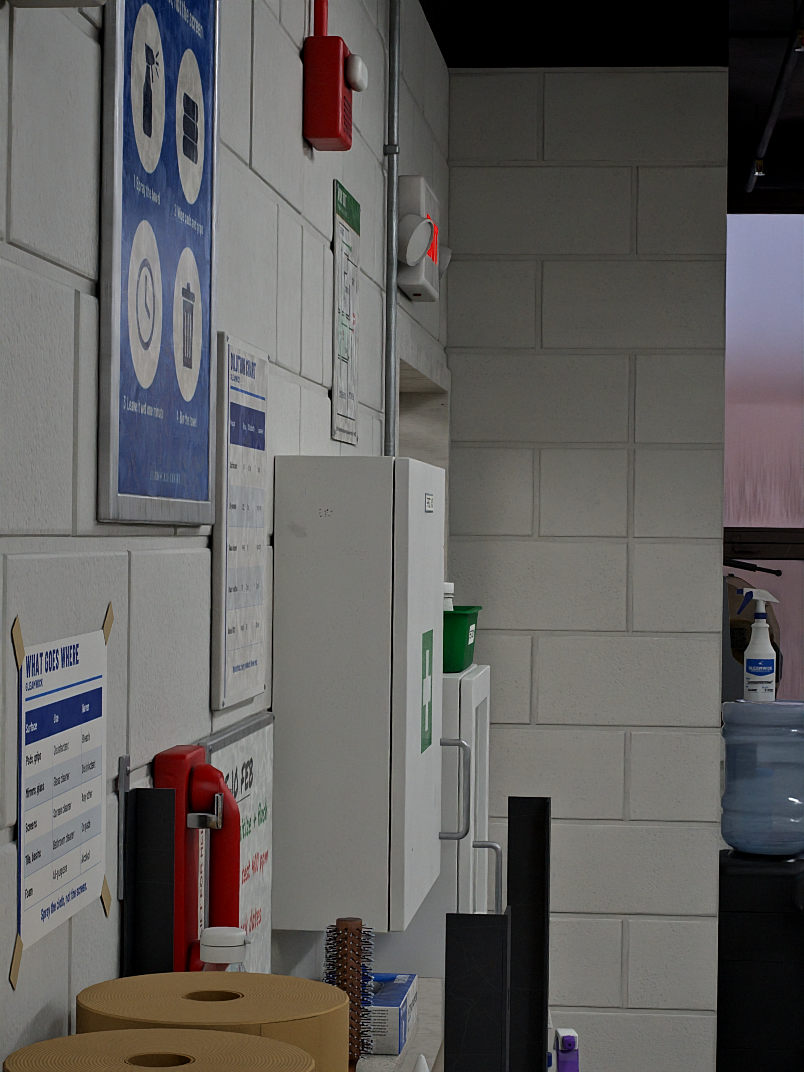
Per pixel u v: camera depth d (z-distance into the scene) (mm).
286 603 2875
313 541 2872
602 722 5261
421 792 3059
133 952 2078
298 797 2874
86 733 1920
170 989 1807
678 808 5245
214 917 2198
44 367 1778
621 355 5256
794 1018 6327
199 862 2253
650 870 5251
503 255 5285
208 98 2364
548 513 5272
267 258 2807
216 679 2467
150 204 2097
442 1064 1864
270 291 2832
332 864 2871
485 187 5284
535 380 5274
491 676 5285
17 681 1712
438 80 5015
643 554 5252
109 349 1946
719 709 5235
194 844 2228
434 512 3197
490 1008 1414
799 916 6326
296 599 2874
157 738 2206
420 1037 5236
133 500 2026
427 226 4140
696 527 5240
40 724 1773
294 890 2875
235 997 1798
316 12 3115
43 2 1639
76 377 1887
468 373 5288
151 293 2106
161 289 2149
